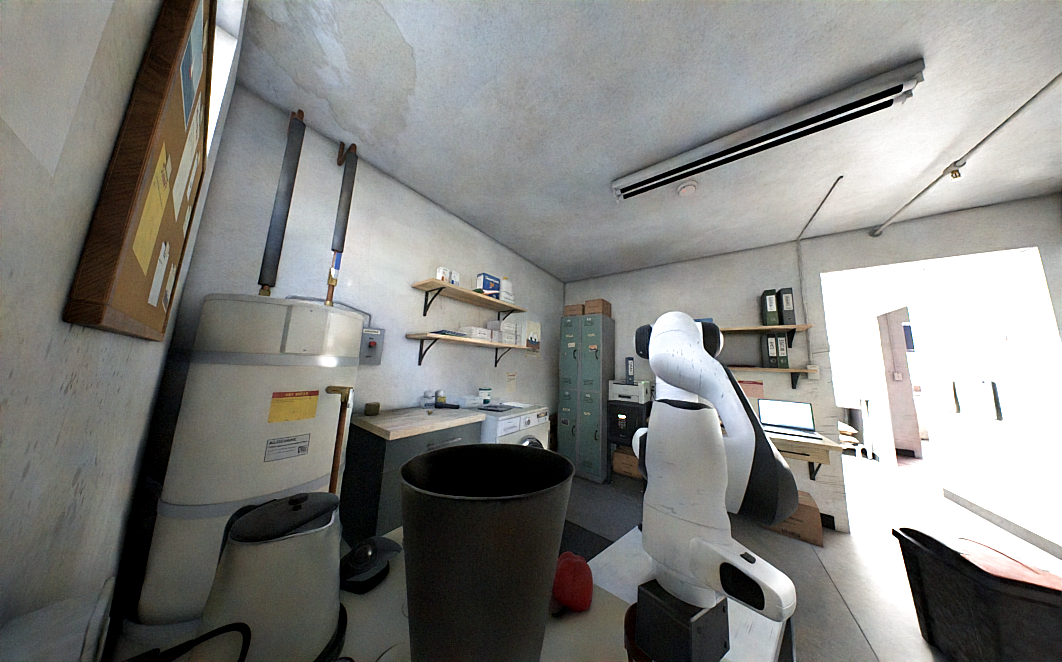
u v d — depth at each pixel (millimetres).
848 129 1185
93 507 359
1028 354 1709
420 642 288
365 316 1466
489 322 2207
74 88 133
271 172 1165
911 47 875
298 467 847
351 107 1179
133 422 531
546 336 3116
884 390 3343
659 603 229
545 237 2326
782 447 1705
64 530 264
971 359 2096
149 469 874
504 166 1504
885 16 803
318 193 1308
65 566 290
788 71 968
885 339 3902
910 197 1612
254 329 800
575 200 1789
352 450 1297
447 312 1935
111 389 327
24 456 165
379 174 1565
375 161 1501
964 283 2122
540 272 3068
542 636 326
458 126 1257
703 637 218
